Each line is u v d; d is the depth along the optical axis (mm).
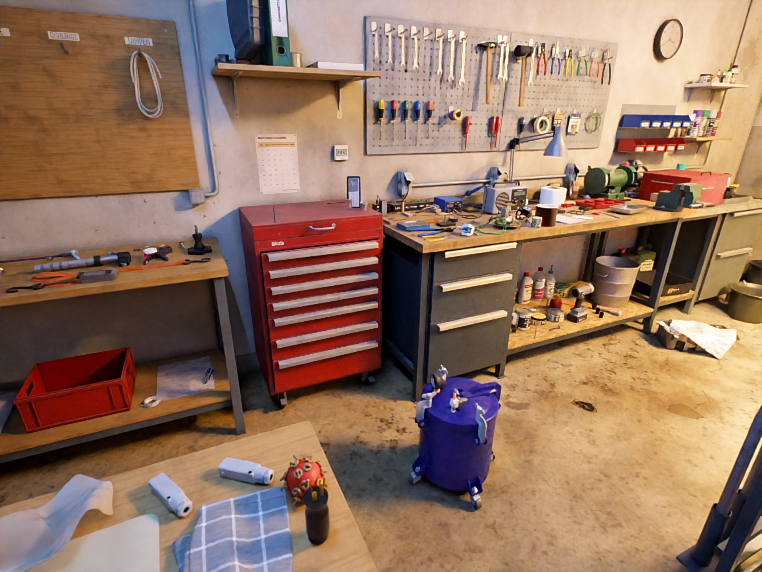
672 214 2557
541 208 2173
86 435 1740
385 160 2397
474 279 2096
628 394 2337
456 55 2343
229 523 629
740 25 3238
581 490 1731
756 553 1483
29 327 1944
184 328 2247
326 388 2372
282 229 1822
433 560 1453
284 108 2078
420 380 2218
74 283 1542
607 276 2878
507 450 1937
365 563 591
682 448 1955
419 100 2343
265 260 1819
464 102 2464
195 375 2099
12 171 1716
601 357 2699
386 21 2125
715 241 3098
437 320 2099
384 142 2342
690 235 3234
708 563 1312
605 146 3081
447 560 1453
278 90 2039
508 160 2758
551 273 3029
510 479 1781
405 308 2289
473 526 1575
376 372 2524
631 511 1639
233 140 2032
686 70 3161
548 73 2639
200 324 2276
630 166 2939
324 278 1972
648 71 3004
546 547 1499
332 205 2182
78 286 1520
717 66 3289
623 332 3018
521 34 2467
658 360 2670
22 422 1689
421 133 2417
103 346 2107
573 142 2921
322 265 1919
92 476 1783
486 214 2471
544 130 2687
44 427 1722
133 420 1796
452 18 2275
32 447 1662
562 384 2422
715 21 3111
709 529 1276
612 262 3066
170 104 1863
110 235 1953
